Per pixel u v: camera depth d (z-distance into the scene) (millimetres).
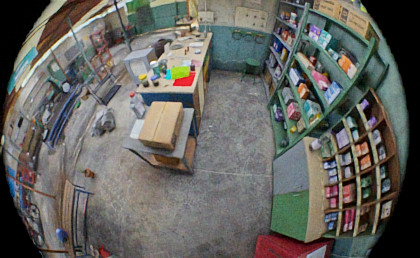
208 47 1590
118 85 2527
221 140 1799
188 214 1331
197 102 1478
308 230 543
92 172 1495
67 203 847
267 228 1180
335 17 263
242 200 1395
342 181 499
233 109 2064
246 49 2069
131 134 1017
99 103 2255
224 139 1805
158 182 1526
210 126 1901
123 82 2632
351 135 477
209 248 1104
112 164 1633
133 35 4503
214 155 1695
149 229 1210
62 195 1221
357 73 294
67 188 961
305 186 787
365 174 336
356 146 426
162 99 1177
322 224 533
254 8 1277
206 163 1645
